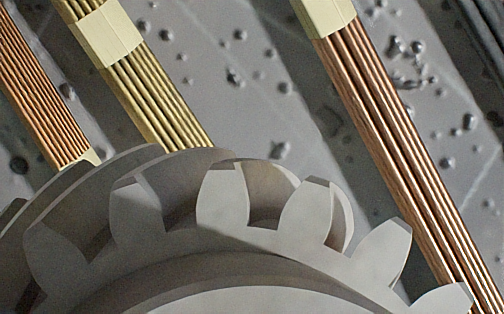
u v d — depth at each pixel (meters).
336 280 0.094
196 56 0.407
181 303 0.084
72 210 0.100
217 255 0.095
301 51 0.406
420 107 0.411
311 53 0.407
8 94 0.402
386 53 0.406
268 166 0.111
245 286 0.085
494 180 0.418
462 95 0.410
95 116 0.414
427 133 0.414
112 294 0.091
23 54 0.398
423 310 0.100
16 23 0.405
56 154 0.405
